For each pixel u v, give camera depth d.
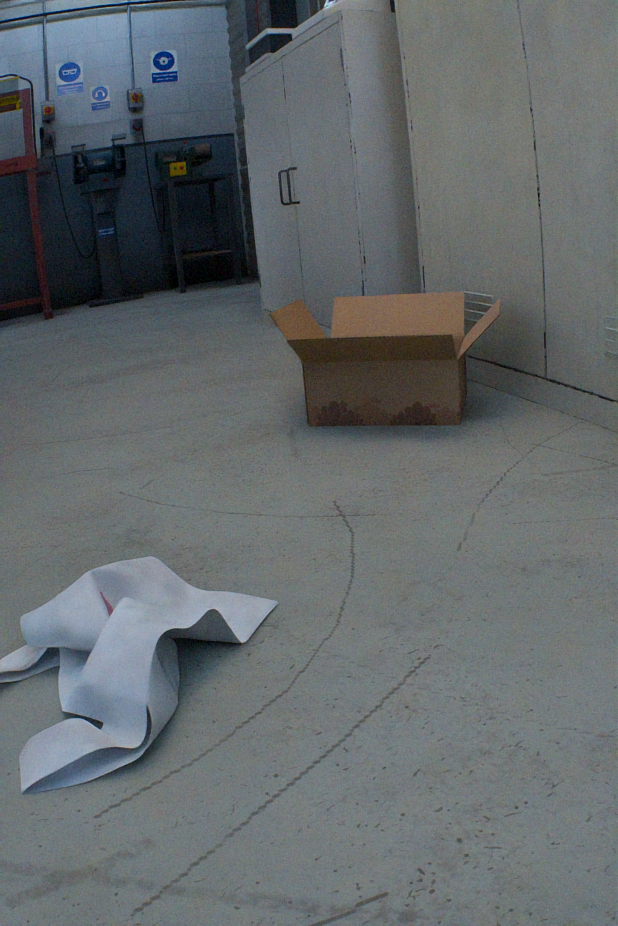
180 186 4.777
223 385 1.880
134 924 0.401
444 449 1.261
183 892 0.433
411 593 0.814
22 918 0.395
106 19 4.185
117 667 0.606
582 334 1.294
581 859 0.425
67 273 4.724
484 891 0.414
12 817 0.499
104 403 1.833
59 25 4.058
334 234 2.050
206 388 1.867
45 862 0.453
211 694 0.664
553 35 1.097
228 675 0.692
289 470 1.230
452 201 1.580
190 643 0.751
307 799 0.523
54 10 4.016
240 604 0.799
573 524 0.934
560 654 0.668
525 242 1.380
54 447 1.498
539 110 1.213
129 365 2.306
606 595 0.758
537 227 1.331
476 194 1.487
